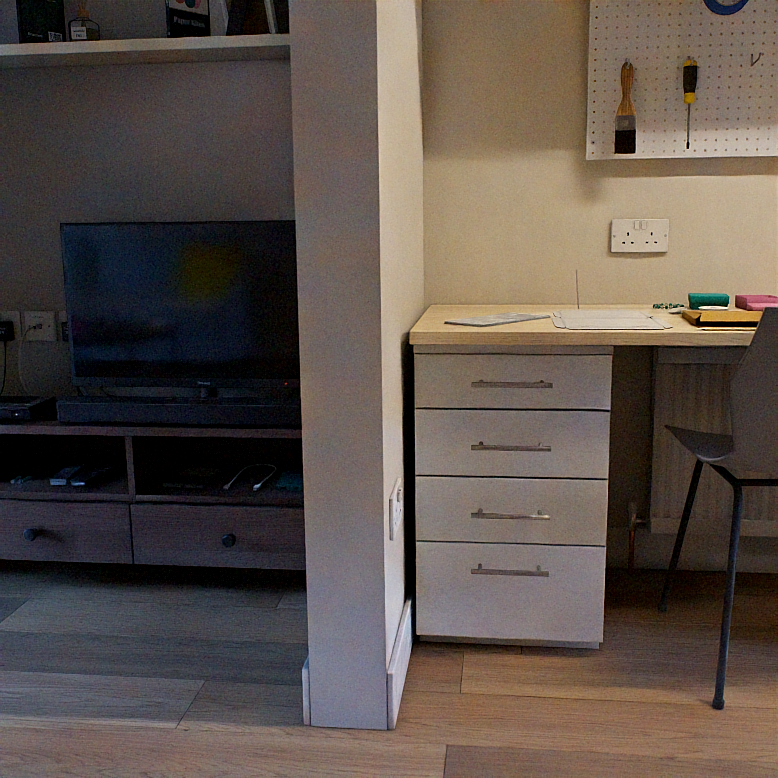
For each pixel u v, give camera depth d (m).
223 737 1.767
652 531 2.473
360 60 1.559
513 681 1.964
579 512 1.996
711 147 2.337
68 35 2.508
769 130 2.313
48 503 2.326
